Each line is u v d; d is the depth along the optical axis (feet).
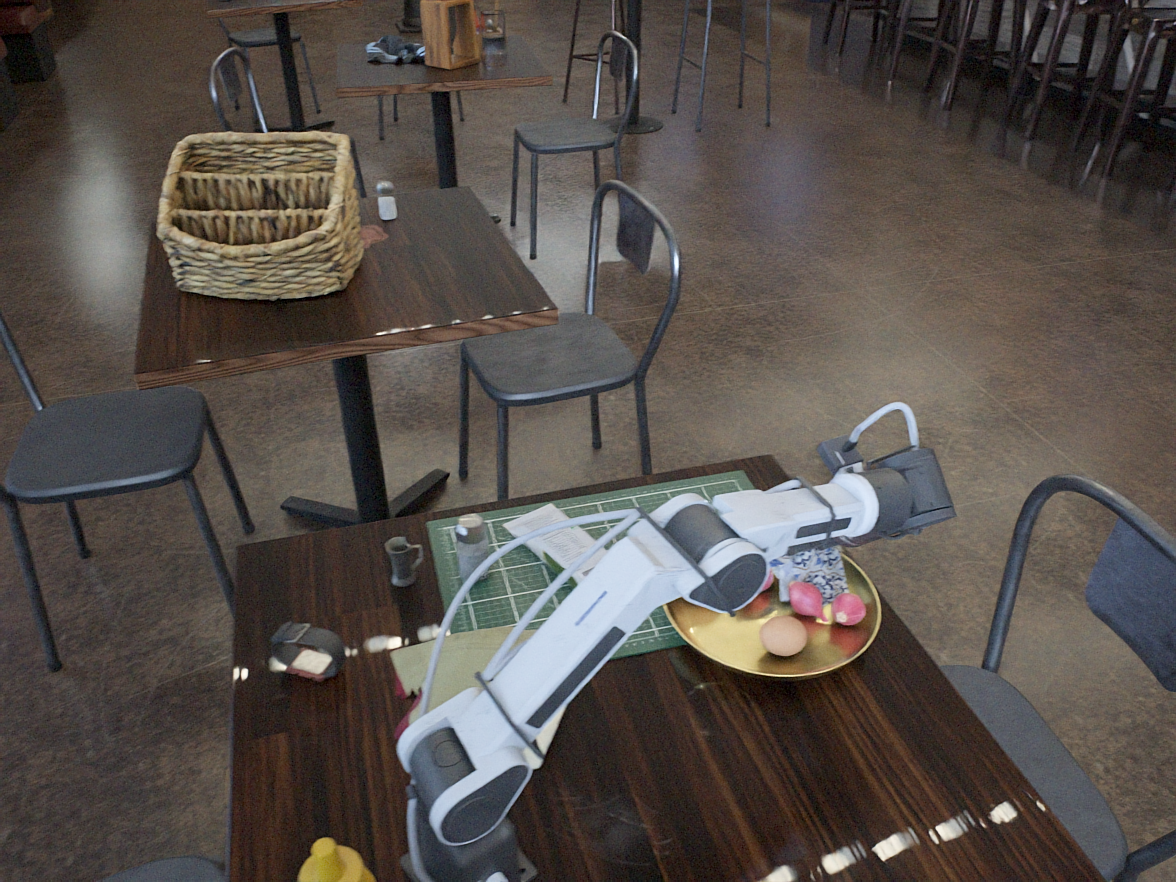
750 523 2.613
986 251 13.110
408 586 3.856
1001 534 8.021
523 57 12.028
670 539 2.587
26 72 21.830
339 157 6.124
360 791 3.051
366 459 7.423
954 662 6.827
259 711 3.324
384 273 6.452
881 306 11.684
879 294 11.971
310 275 6.042
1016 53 18.694
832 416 9.590
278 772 3.112
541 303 6.042
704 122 18.542
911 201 14.781
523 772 2.521
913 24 23.219
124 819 5.801
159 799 5.919
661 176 15.840
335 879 2.257
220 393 10.056
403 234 7.040
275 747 3.196
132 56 24.158
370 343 5.697
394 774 3.104
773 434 9.323
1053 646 6.946
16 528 6.222
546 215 14.361
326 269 6.052
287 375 10.364
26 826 5.759
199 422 6.786
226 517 8.291
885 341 10.922
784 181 15.595
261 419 9.620
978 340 10.929
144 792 5.962
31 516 8.318
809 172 15.973
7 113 18.882
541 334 7.908
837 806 2.992
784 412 9.659
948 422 9.482
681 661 3.508
